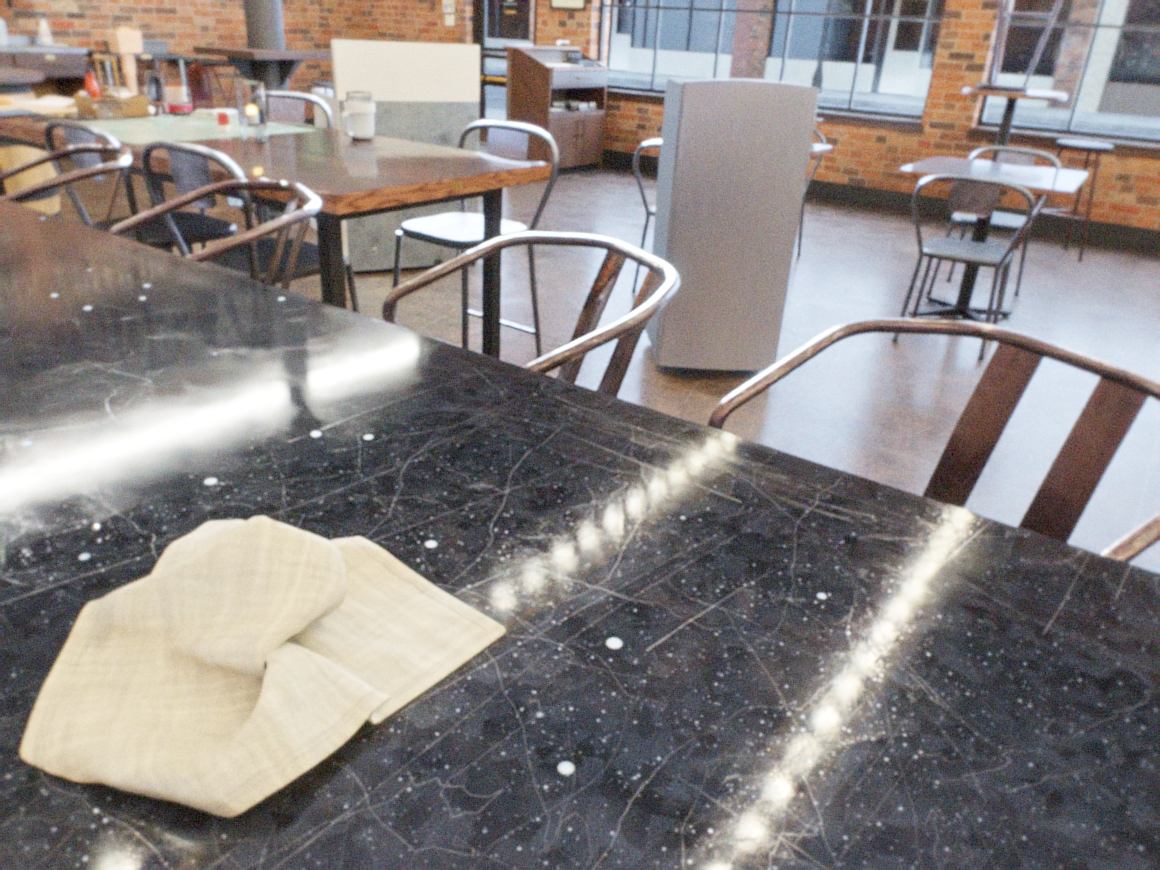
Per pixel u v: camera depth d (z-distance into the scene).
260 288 0.848
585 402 0.632
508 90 7.947
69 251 0.938
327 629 0.382
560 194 7.354
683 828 0.299
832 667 0.380
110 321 0.740
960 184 3.781
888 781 0.323
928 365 3.913
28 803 0.295
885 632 0.404
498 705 0.349
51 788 0.301
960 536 0.486
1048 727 0.352
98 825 0.289
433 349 0.717
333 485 0.504
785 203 3.304
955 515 0.507
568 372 1.374
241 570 0.369
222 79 9.274
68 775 0.303
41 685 0.346
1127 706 0.366
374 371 0.667
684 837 0.296
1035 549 0.477
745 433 3.152
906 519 0.500
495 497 0.500
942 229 6.796
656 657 0.380
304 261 2.608
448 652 0.374
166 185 6.869
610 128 8.927
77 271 0.871
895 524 0.495
